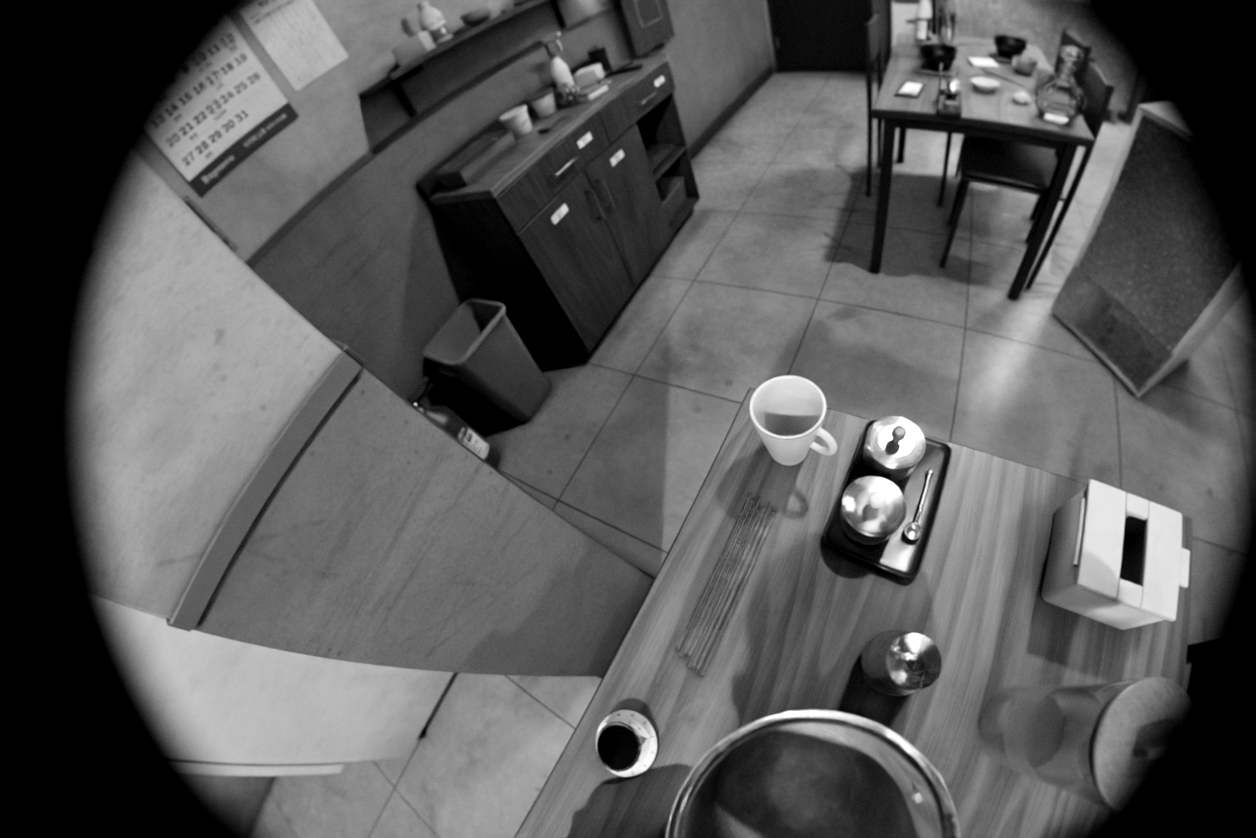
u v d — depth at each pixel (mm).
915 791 233
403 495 434
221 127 685
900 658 332
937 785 202
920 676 318
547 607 741
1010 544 432
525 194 1227
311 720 750
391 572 438
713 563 531
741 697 436
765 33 3055
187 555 243
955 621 411
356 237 1135
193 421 238
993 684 362
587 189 1449
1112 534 324
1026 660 361
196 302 221
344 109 952
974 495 477
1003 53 1150
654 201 1823
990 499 468
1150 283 861
